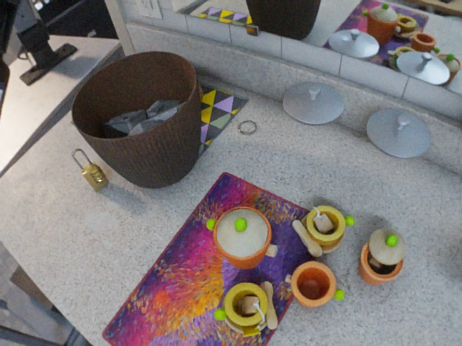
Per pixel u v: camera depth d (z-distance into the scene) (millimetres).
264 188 518
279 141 571
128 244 490
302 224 458
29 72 854
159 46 724
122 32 781
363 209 473
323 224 435
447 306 370
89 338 409
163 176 495
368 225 456
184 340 395
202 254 464
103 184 559
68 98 782
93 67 831
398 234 385
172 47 699
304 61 545
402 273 407
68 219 531
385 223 454
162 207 522
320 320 390
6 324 1270
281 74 574
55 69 860
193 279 443
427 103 453
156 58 519
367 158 526
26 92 816
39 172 607
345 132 565
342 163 527
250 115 618
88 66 837
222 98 652
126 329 411
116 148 415
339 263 430
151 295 436
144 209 524
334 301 401
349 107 534
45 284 464
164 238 489
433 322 362
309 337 379
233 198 513
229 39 611
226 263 452
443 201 459
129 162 443
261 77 610
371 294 398
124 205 534
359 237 448
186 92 542
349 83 508
